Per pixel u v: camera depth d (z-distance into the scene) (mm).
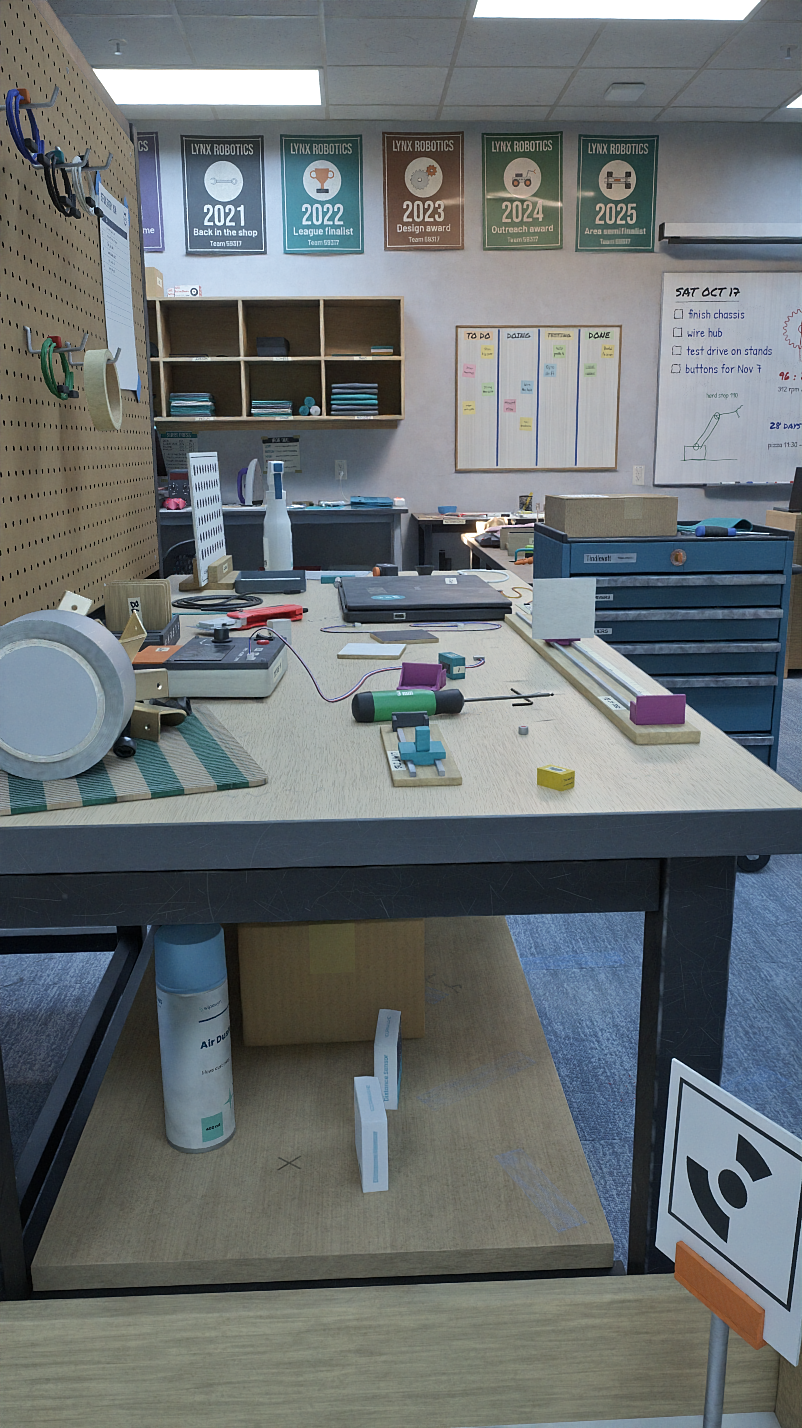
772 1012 2213
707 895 752
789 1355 546
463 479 6526
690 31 4765
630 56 5068
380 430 6435
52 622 729
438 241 6183
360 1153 940
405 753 775
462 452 6475
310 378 6338
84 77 1474
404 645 1251
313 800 722
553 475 6545
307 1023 1168
